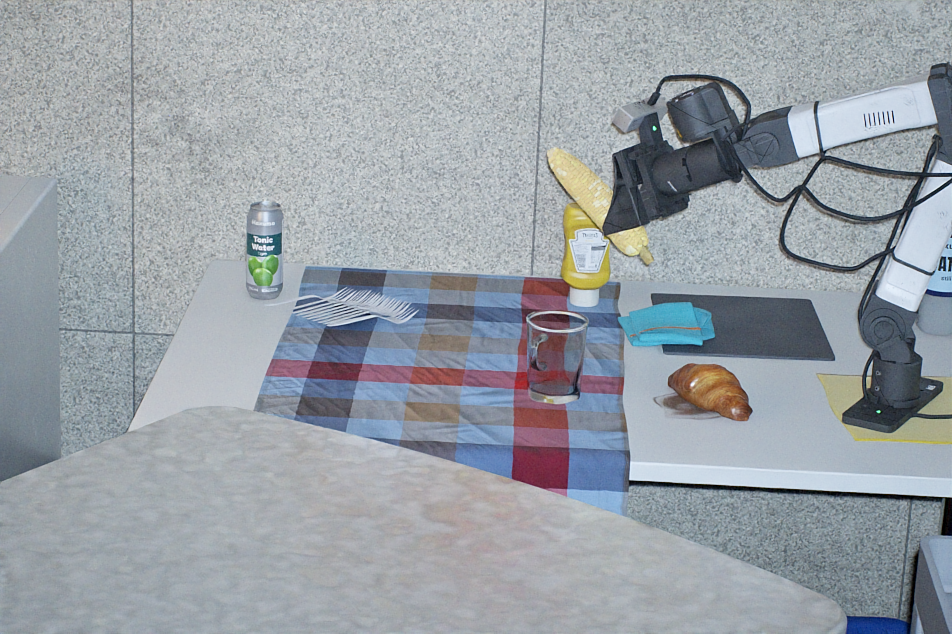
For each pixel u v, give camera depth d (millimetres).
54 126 3541
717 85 3031
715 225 3549
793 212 3537
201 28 3485
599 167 3527
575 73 3484
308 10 3470
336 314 3290
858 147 3502
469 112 3509
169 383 3072
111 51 3501
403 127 3520
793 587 1991
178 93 3517
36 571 1960
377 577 1976
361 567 1993
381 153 3534
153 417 2956
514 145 3522
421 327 3319
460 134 3520
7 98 3530
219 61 3499
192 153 3546
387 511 2106
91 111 3531
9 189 3457
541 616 1919
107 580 1949
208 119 3528
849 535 3699
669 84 3483
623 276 3580
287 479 2165
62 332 3644
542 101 3499
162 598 1921
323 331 3286
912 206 2909
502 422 2986
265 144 3537
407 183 3547
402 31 3474
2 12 3489
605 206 3144
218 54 3496
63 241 3597
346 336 3270
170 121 3531
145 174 3559
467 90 3498
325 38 3482
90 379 3667
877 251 3551
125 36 3493
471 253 3578
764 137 2989
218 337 3247
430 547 2037
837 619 1936
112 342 3646
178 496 2118
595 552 2041
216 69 3503
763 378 3182
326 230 3575
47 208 3467
